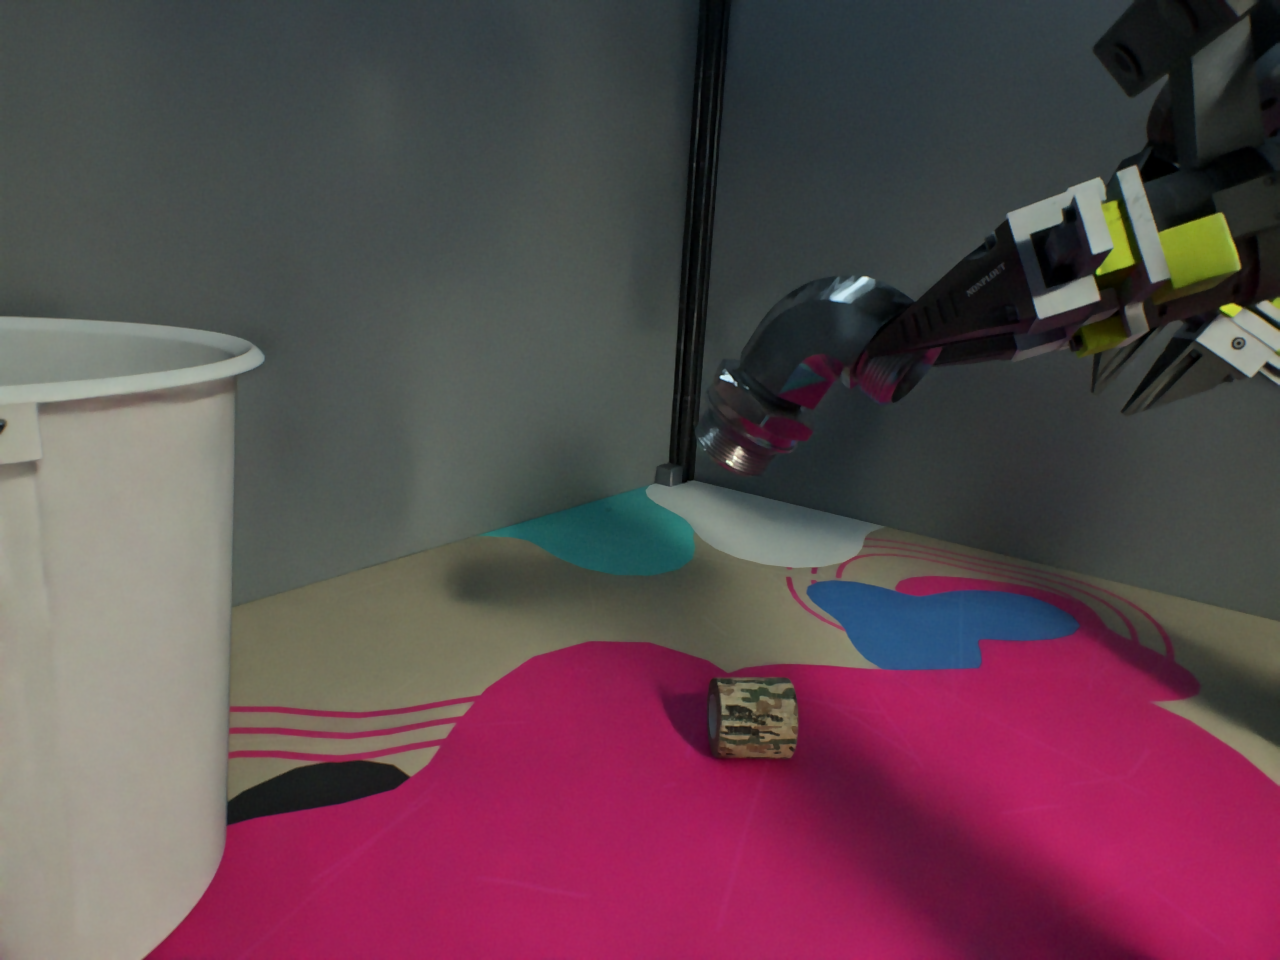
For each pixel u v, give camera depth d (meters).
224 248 0.667
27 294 0.570
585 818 0.484
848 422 1.083
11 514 0.281
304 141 0.701
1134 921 0.432
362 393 0.794
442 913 0.410
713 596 0.817
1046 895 0.446
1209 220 0.277
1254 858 0.486
